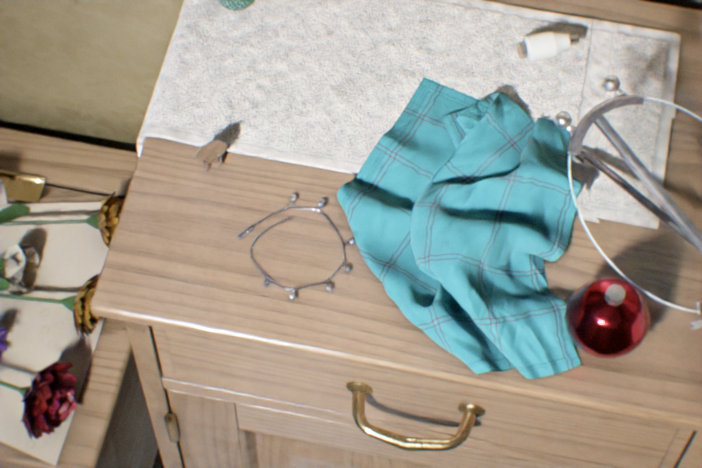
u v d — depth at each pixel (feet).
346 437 4.360
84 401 5.073
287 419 4.334
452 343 3.684
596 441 3.993
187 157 3.999
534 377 3.685
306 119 4.045
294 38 4.175
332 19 4.208
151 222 3.902
